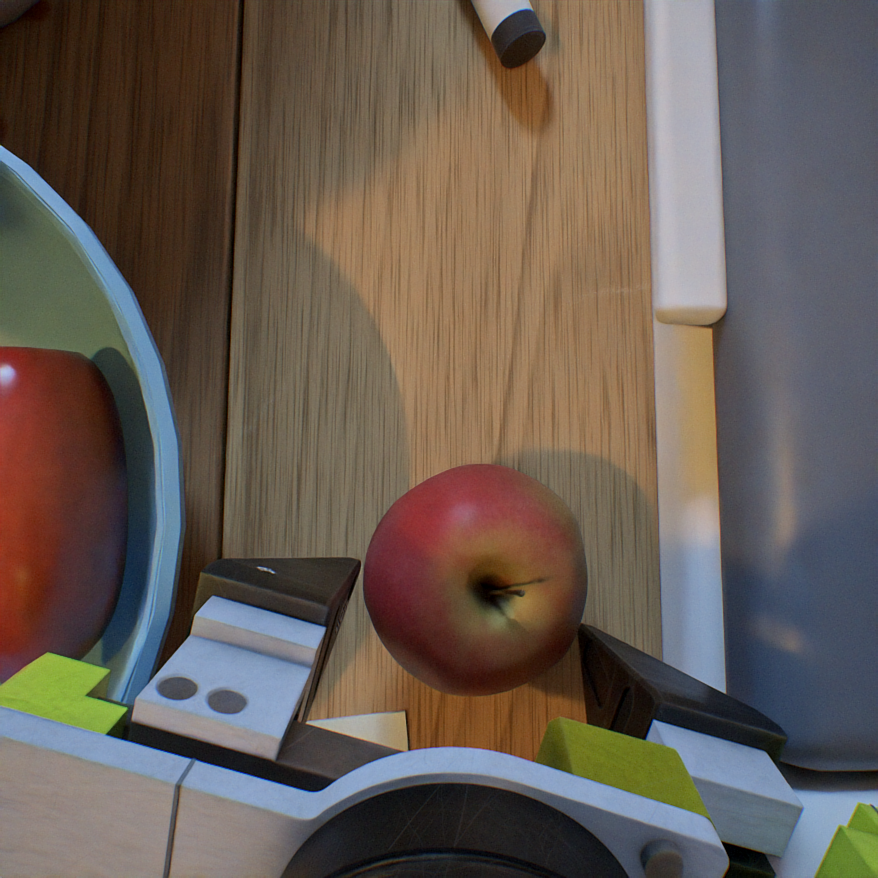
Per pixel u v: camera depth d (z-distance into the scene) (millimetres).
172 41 222
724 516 154
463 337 216
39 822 88
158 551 136
